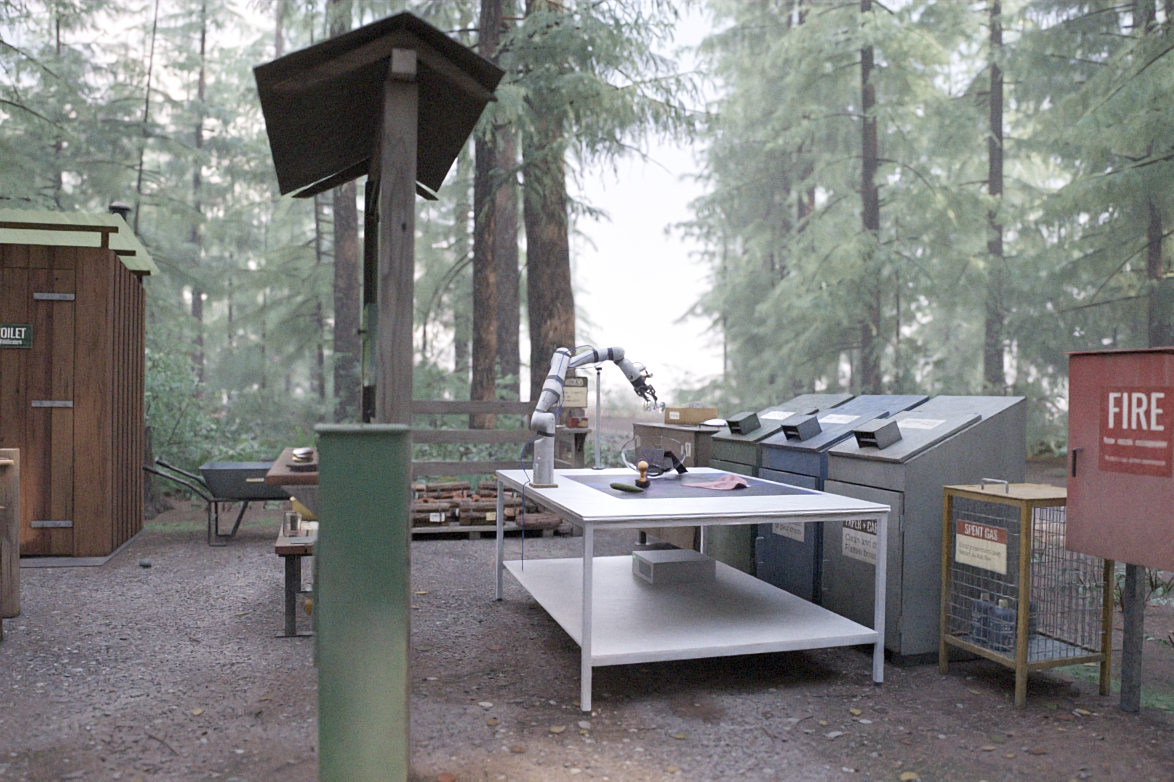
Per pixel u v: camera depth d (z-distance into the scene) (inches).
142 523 280.95
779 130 1090.29
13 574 170.54
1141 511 114.21
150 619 173.94
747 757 112.58
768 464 195.55
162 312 691.85
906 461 149.37
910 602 149.34
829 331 781.36
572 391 285.20
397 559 87.87
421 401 304.92
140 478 276.41
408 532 104.05
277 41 1578.75
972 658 154.71
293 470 106.78
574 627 142.38
